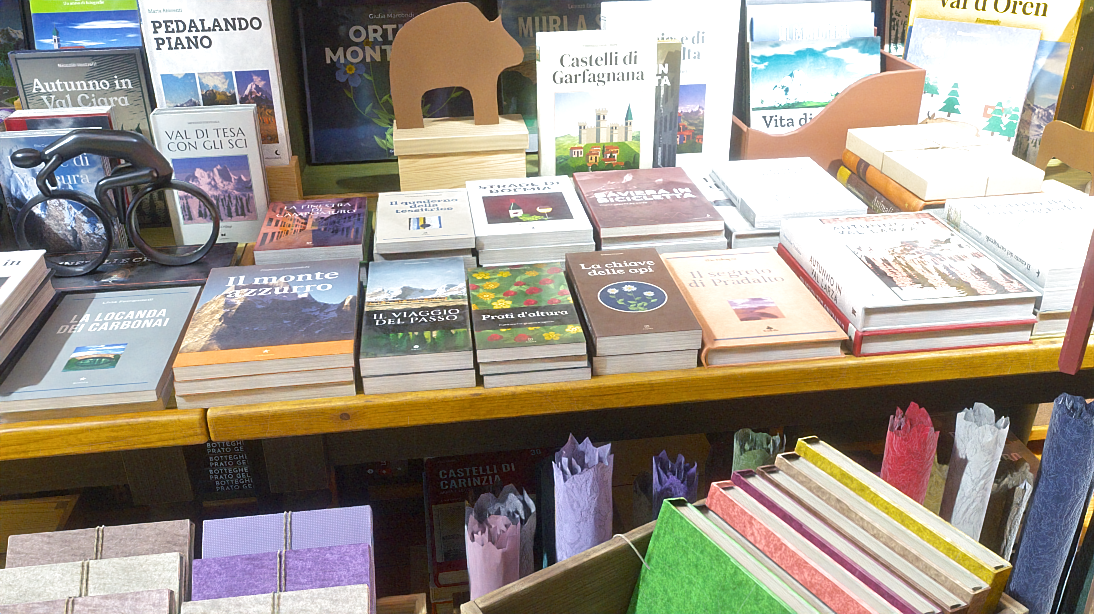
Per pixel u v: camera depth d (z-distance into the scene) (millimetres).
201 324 986
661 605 838
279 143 1312
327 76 1571
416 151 1334
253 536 949
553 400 971
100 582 894
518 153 1359
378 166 1592
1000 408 1878
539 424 1059
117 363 963
